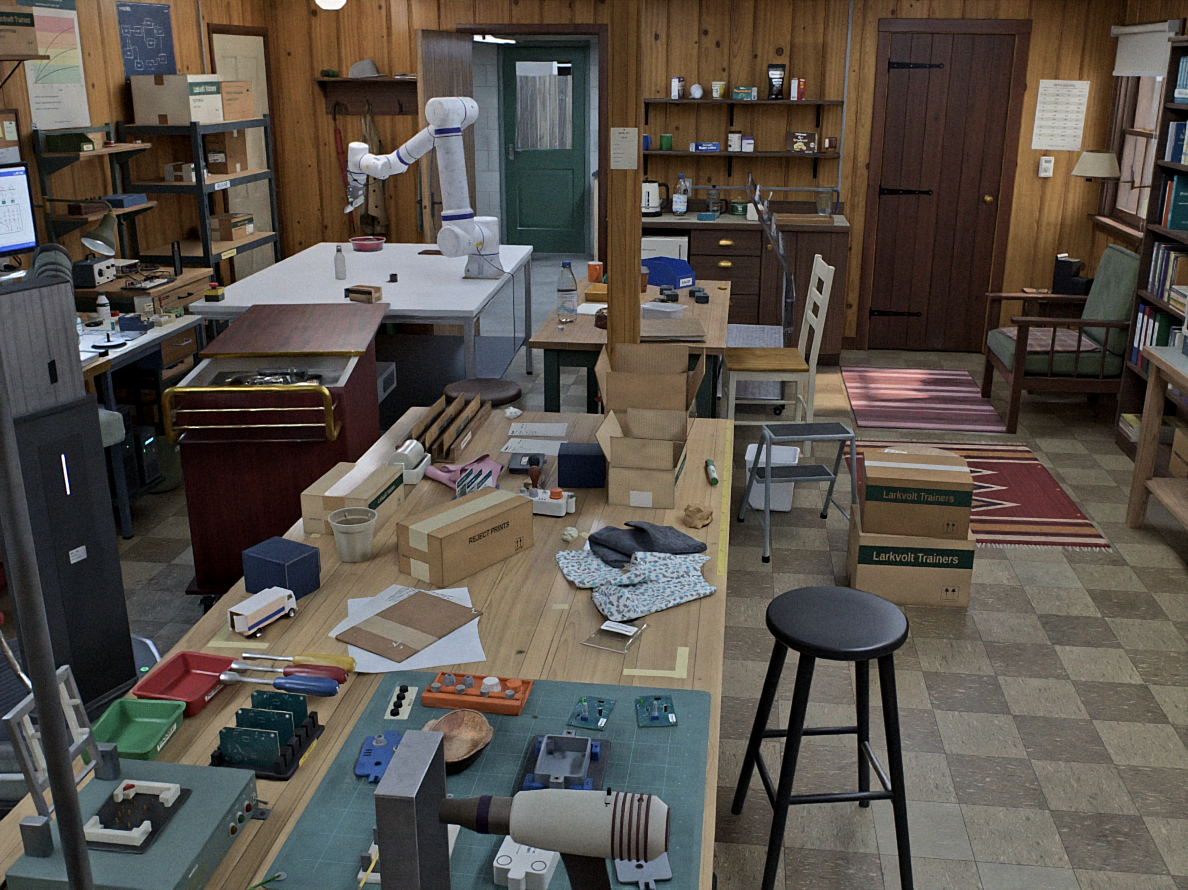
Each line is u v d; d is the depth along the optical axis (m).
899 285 7.478
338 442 3.684
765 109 7.225
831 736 3.217
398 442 2.741
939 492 3.869
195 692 1.712
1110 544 4.527
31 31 4.604
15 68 4.642
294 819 1.429
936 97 7.081
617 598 1.934
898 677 3.531
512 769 1.532
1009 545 4.509
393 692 1.719
